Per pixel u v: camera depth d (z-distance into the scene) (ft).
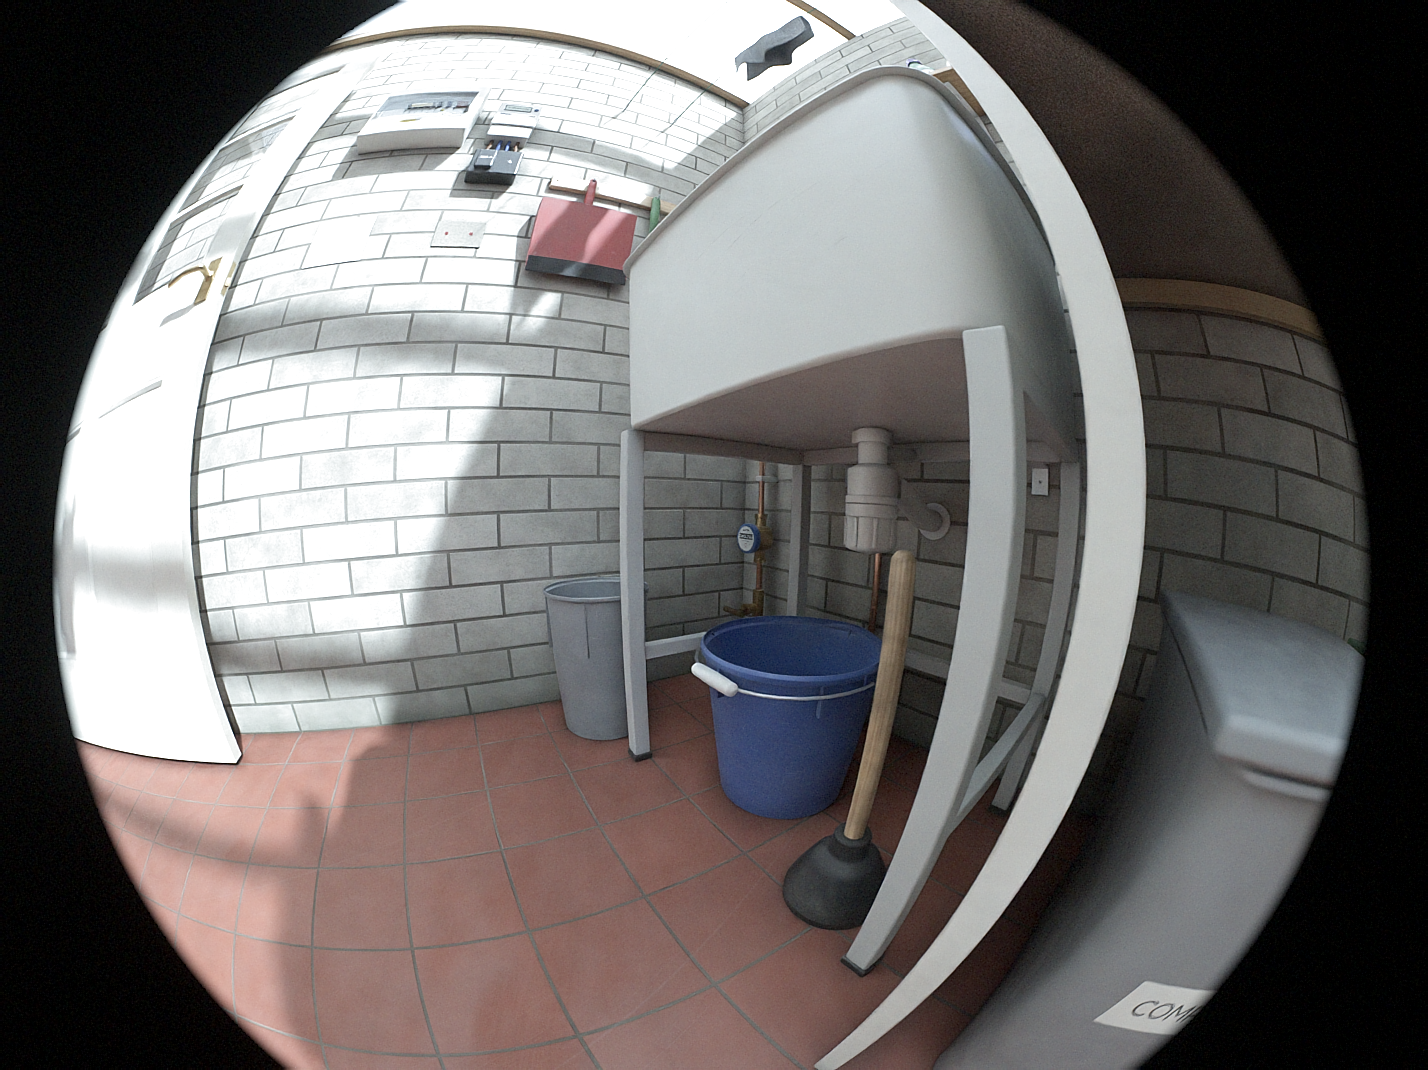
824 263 0.841
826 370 0.998
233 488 1.339
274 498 1.579
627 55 1.722
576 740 2.454
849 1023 0.659
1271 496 0.460
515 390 2.458
